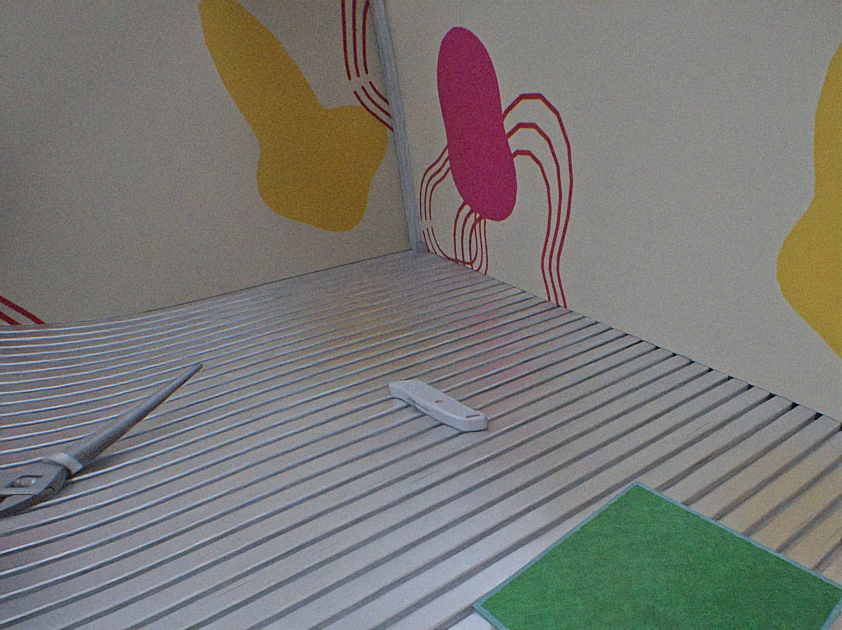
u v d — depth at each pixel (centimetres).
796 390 70.3
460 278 110.3
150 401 66.9
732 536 51.5
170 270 98.4
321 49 98.7
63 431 67.1
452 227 113.9
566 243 90.6
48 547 51.5
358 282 109.6
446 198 111.2
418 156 112.4
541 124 83.7
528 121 85.4
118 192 90.7
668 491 57.2
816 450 62.8
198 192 96.1
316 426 68.5
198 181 95.5
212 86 92.2
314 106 101.3
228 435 66.2
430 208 117.2
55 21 84.2
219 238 101.0
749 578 47.5
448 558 51.3
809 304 64.3
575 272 91.9
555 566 48.7
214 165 95.9
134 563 49.6
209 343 88.1
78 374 79.4
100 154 88.5
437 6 90.2
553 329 90.3
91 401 73.5
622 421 68.0
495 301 100.3
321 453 63.3
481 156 97.5
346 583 48.9
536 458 63.2
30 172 86.4
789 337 68.0
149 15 87.3
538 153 86.8
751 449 63.0
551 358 81.9
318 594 47.4
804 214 60.3
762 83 57.8
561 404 71.7
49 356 83.2
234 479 59.4
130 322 94.7
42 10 83.7
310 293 104.6
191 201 96.0
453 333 89.2
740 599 45.7
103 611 45.7
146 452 63.6
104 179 89.5
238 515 54.8
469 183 103.4
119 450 63.9
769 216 63.4
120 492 57.8
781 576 47.6
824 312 63.4
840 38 52.0
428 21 93.2
